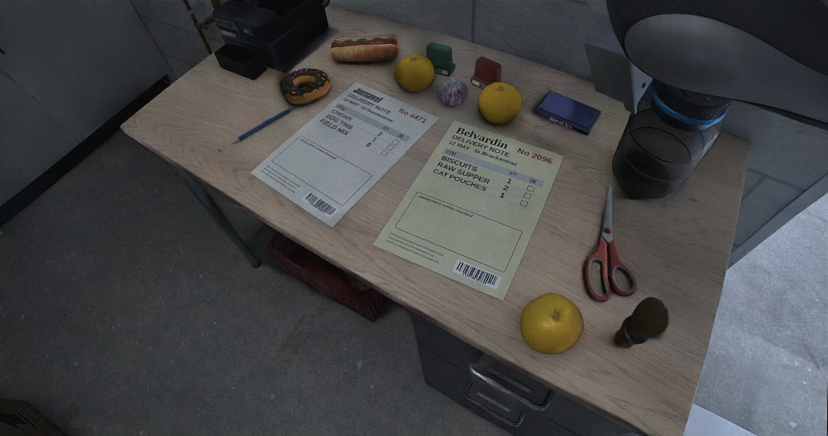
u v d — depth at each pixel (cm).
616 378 49.7
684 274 56.7
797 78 15.5
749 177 75.4
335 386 122.3
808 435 102.5
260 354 129.2
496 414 76.7
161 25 172.1
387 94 82.9
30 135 159.3
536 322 48.6
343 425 115.7
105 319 139.1
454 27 91.1
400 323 132.3
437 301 57.8
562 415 64.1
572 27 75.2
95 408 121.1
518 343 53.6
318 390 121.9
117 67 179.2
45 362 130.8
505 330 54.7
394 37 87.4
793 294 125.0
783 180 71.6
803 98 16.4
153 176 177.6
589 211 64.1
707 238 59.6
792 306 122.8
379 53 86.2
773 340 117.4
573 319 47.9
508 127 75.4
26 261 156.4
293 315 136.2
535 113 76.8
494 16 83.2
